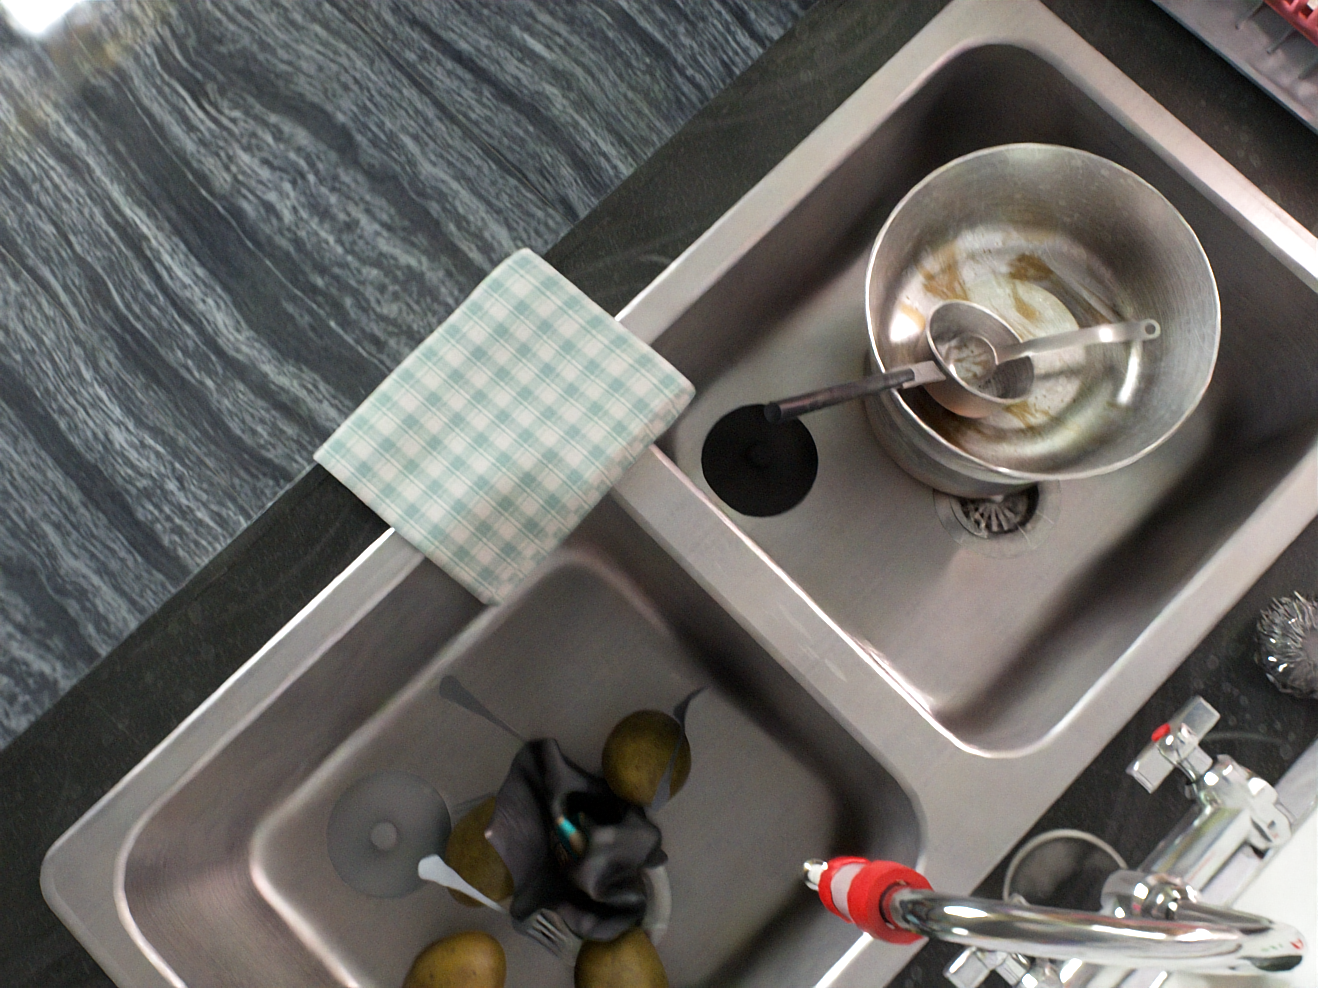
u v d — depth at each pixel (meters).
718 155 0.979
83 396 1.787
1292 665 0.867
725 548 0.914
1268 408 1.070
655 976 0.988
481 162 1.862
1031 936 0.500
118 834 0.872
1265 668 0.883
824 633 0.902
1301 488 0.925
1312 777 0.845
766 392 1.143
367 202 1.848
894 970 0.856
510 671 1.092
